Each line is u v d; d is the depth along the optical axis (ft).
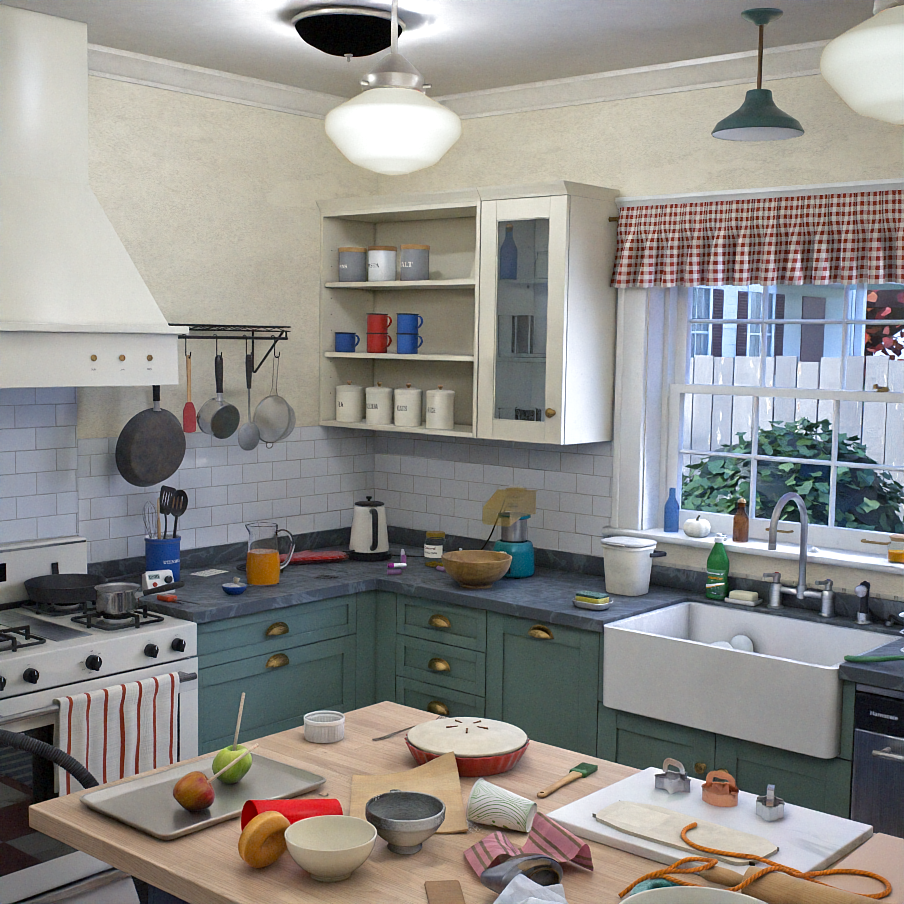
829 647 13.172
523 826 7.343
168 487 14.900
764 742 11.892
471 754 8.257
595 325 14.863
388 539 17.787
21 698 11.566
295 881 6.695
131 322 12.902
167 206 15.022
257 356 16.224
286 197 16.403
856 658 11.498
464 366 16.668
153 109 14.779
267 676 14.136
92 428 14.462
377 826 6.976
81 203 12.930
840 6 11.819
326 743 8.971
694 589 14.658
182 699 12.954
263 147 16.057
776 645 13.559
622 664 12.868
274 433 15.420
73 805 7.715
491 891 6.614
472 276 16.494
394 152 7.305
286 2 12.013
